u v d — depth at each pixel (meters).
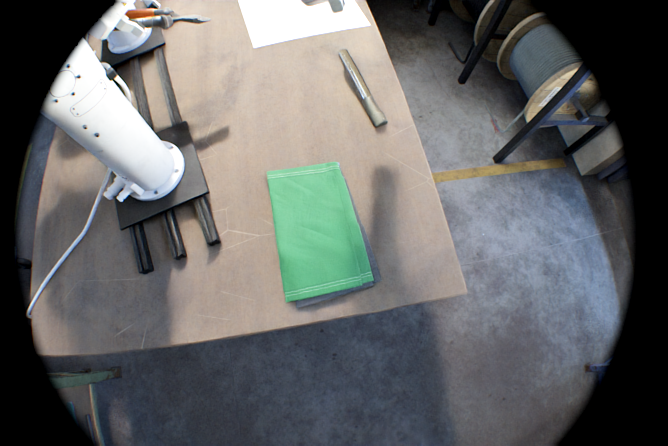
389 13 1.825
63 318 0.436
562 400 1.108
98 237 0.483
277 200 0.498
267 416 1.078
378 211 0.516
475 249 1.318
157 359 1.124
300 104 0.584
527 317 1.226
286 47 0.637
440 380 1.138
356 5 0.697
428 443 1.060
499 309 1.235
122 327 0.438
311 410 1.091
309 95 0.592
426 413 1.097
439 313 1.223
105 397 1.059
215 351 1.146
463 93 1.615
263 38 0.645
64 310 0.440
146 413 1.054
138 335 0.436
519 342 1.191
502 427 1.078
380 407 1.102
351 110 0.583
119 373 1.090
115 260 0.472
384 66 0.627
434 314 1.222
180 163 0.493
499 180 1.439
